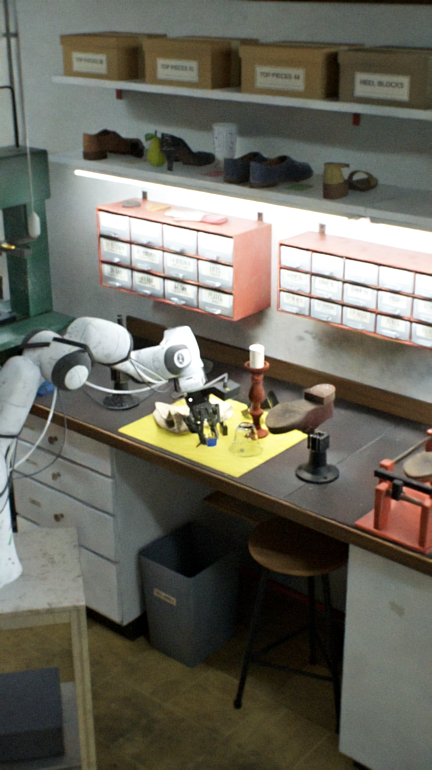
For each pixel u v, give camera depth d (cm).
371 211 269.0
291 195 284.8
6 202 371.7
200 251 328.3
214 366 358.3
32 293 396.1
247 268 325.7
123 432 308.6
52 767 279.5
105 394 335.9
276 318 341.5
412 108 257.9
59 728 280.2
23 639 356.4
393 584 258.5
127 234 348.3
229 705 324.1
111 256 357.0
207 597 334.5
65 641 355.2
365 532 254.1
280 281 314.9
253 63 285.9
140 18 340.9
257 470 285.2
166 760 302.0
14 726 280.1
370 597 265.0
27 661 345.2
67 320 396.3
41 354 254.0
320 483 277.2
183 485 353.2
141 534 341.8
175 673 338.8
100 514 332.4
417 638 258.7
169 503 349.6
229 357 358.7
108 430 310.2
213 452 295.5
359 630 271.2
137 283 352.4
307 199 281.5
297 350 339.7
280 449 297.0
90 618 367.5
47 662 344.6
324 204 278.3
